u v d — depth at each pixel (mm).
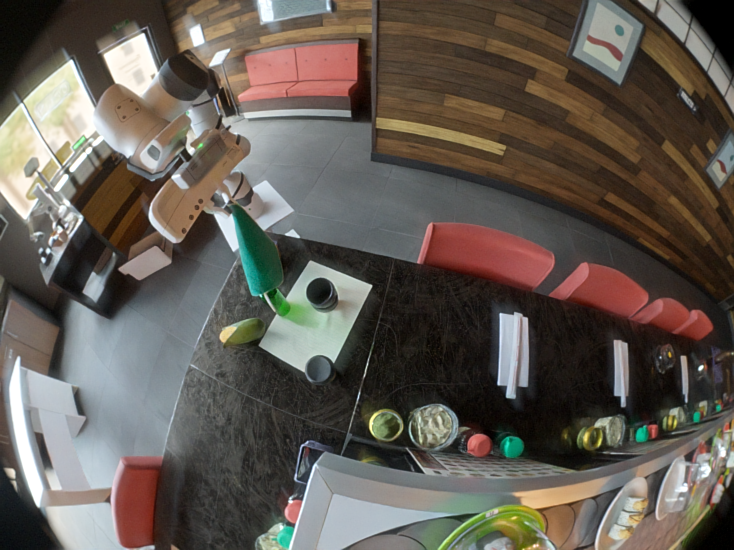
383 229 1701
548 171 1598
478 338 608
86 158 755
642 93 597
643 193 1214
